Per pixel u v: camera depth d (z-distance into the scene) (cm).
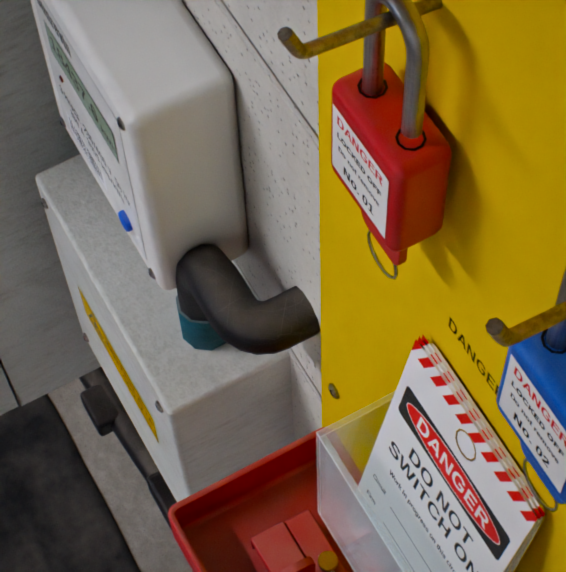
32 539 189.2
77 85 66.9
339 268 57.1
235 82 61.8
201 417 77.0
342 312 59.7
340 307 59.6
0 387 106.6
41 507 191.3
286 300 67.5
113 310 78.0
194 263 69.0
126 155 63.7
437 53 38.6
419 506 54.7
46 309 101.4
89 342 97.3
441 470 51.9
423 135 39.7
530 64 33.9
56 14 63.9
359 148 40.9
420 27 35.9
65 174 82.3
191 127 62.2
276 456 70.5
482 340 45.7
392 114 40.1
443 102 39.8
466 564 52.8
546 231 37.4
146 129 60.6
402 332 53.2
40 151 87.1
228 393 76.4
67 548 188.5
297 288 68.1
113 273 79.1
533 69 33.9
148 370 76.2
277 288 72.1
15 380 106.9
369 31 36.2
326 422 71.9
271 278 72.4
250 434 82.1
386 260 51.1
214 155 64.8
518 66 34.5
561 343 36.2
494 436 48.2
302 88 53.7
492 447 48.2
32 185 89.4
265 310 67.2
